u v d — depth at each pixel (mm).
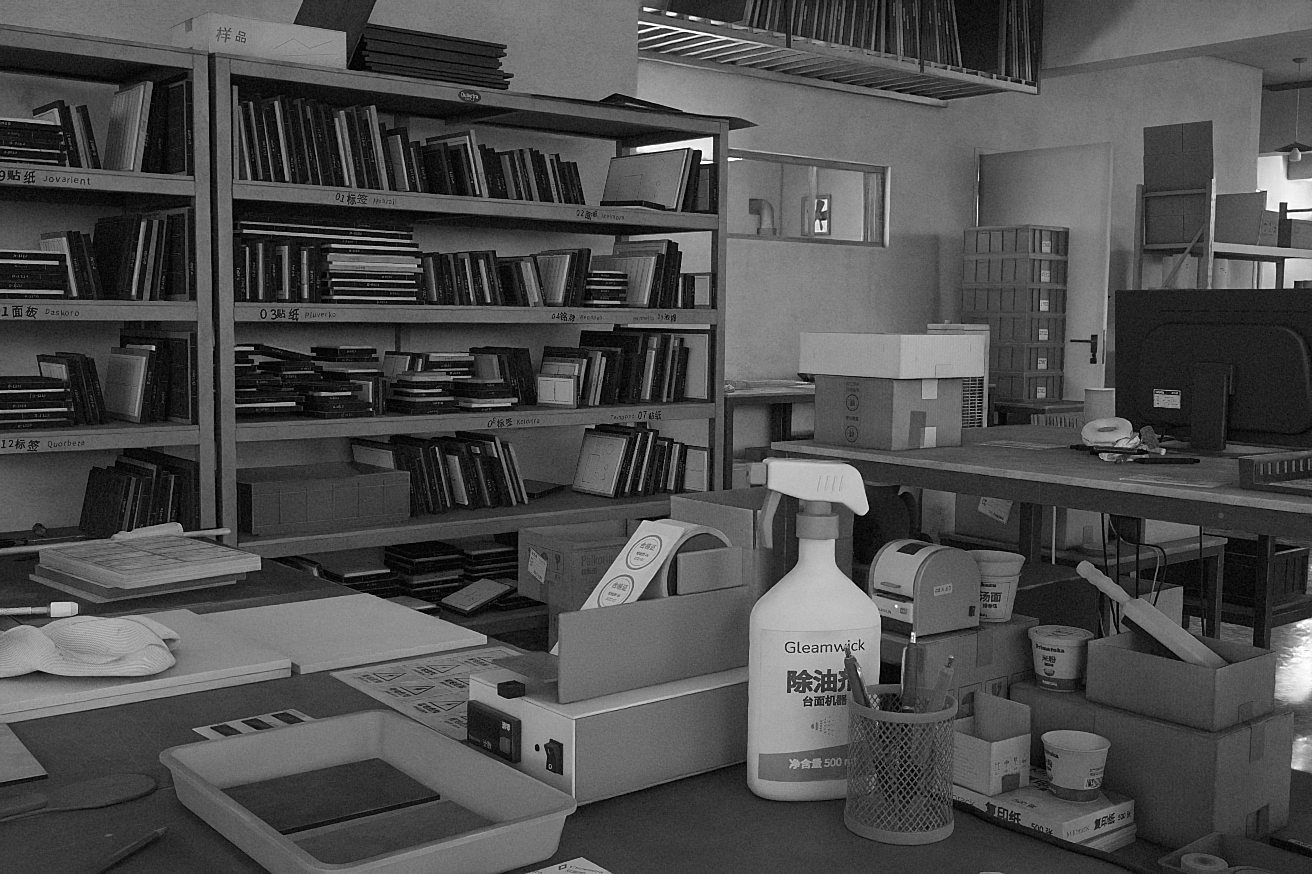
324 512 4010
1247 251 9278
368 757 1164
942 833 1006
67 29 4145
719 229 4799
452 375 4523
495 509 4477
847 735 1083
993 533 3795
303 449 4731
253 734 1110
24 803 1031
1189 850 2330
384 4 4797
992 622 2773
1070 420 7458
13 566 2025
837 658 1075
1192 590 4635
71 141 3554
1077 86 9458
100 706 1314
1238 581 4516
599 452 4870
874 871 951
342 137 3991
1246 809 2486
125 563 1837
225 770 1092
